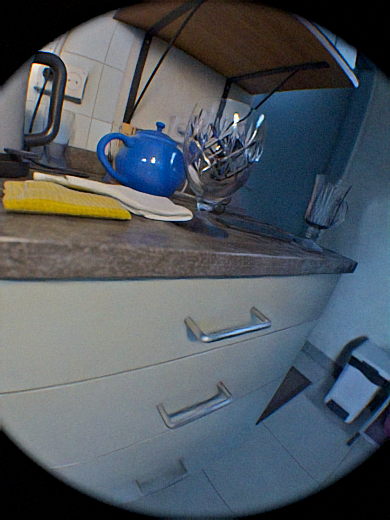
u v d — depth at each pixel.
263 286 0.356
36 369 0.200
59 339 0.201
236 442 0.706
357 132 1.351
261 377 0.532
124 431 0.323
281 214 1.435
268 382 0.581
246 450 0.881
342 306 1.493
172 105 0.703
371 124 1.341
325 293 0.527
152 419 0.350
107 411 0.281
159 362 0.295
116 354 0.248
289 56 0.508
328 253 0.494
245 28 0.448
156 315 0.256
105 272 0.179
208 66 0.698
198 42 0.566
